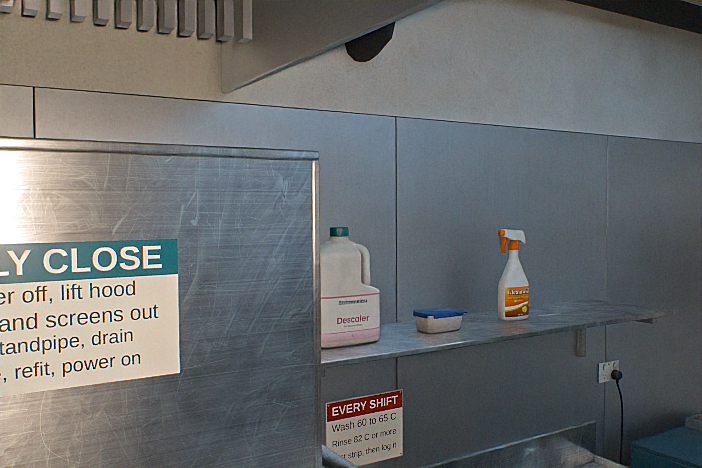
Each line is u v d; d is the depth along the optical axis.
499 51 2.086
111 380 0.778
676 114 2.602
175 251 0.814
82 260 0.757
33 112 1.395
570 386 2.313
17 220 0.720
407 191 1.911
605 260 2.393
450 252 2.003
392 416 1.898
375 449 1.870
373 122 1.842
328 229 1.775
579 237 2.314
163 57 1.528
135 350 0.791
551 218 2.235
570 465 2.300
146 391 0.800
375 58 1.839
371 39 1.714
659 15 2.313
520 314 1.915
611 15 2.373
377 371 1.874
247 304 0.867
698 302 2.723
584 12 2.295
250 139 1.649
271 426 0.891
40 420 0.738
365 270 1.649
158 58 1.522
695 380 2.730
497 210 2.101
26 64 1.376
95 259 0.764
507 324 1.851
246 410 0.871
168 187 0.807
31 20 1.378
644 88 2.487
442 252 1.987
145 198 0.793
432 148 1.955
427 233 1.954
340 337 1.553
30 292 0.729
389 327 1.817
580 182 2.308
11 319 0.719
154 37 1.515
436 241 1.973
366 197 1.837
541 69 2.189
